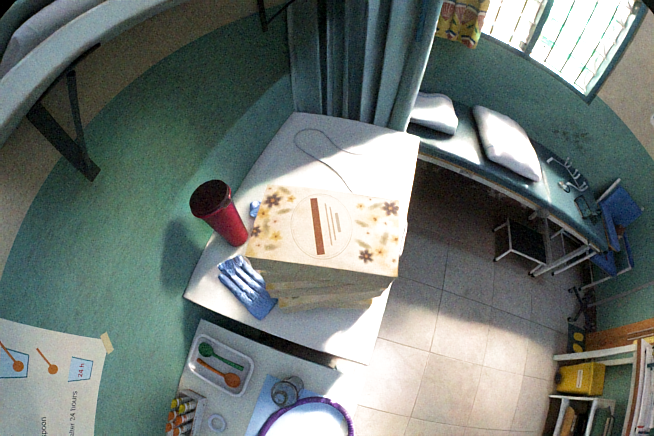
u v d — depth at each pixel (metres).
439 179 1.644
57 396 0.172
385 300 0.492
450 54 0.749
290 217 0.272
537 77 0.590
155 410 0.448
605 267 0.934
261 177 0.597
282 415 0.517
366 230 0.269
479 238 1.486
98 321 0.268
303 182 0.588
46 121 0.084
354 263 0.256
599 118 0.500
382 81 0.521
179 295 0.489
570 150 0.836
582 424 0.807
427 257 1.440
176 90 0.259
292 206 0.277
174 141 0.319
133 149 0.244
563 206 0.774
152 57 0.174
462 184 1.636
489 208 1.571
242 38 0.308
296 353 1.274
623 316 0.830
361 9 0.344
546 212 0.814
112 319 0.300
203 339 0.567
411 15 0.303
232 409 0.521
